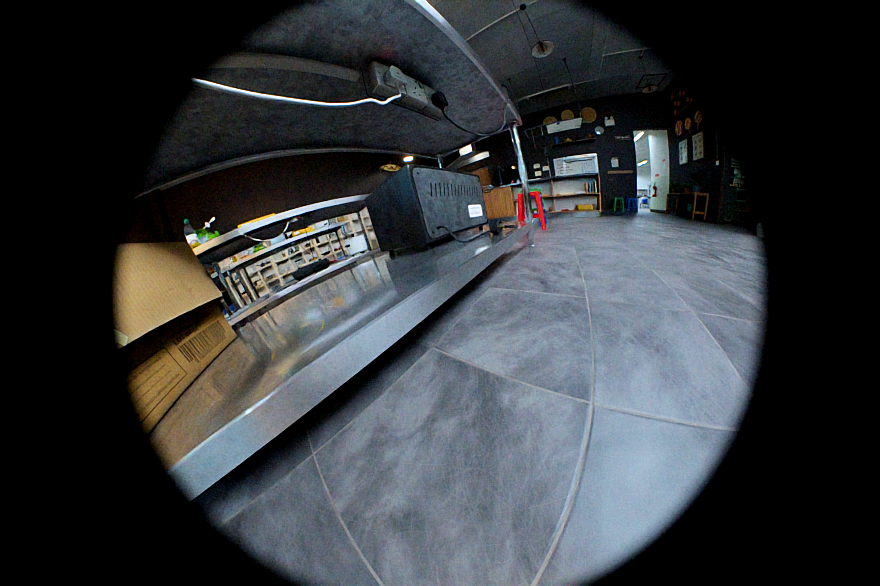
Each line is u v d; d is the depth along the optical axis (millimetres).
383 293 217
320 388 110
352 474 140
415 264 336
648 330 201
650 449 63
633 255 515
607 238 850
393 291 214
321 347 125
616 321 264
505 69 1525
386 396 273
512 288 545
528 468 121
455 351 350
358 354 140
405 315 181
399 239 514
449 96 343
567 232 1244
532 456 132
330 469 143
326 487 116
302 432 198
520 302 456
